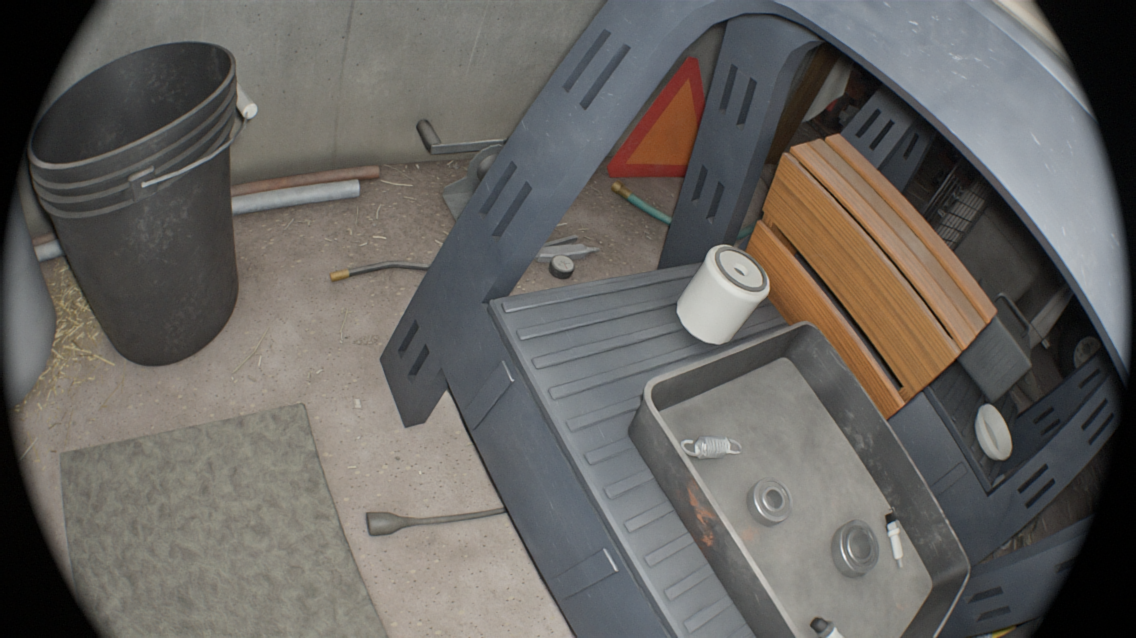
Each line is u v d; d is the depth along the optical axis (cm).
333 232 83.1
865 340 76.7
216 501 47.9
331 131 86.6
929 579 42.4
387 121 91.4
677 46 38.3
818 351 55.4
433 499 60.2
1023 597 29.6
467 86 93.7
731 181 61.0
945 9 20.6
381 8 71.9
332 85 79.1
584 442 44.4
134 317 47.0
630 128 123.0
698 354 55.8
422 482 61.2
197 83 51.5
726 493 44.1
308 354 67.1
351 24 71.5
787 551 41.5
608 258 100.4
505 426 50.1
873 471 50.0
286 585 45.3
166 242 44.1
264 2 59.3
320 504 53.3
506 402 50.0
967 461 62.2
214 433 53.1
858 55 26.4
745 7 33.4
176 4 49.3
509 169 50.9
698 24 36.4
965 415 67.3
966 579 37.1
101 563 34.6
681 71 111.9
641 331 54.8
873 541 42.7
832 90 141.2
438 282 59.1
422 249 87.0
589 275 95.5
